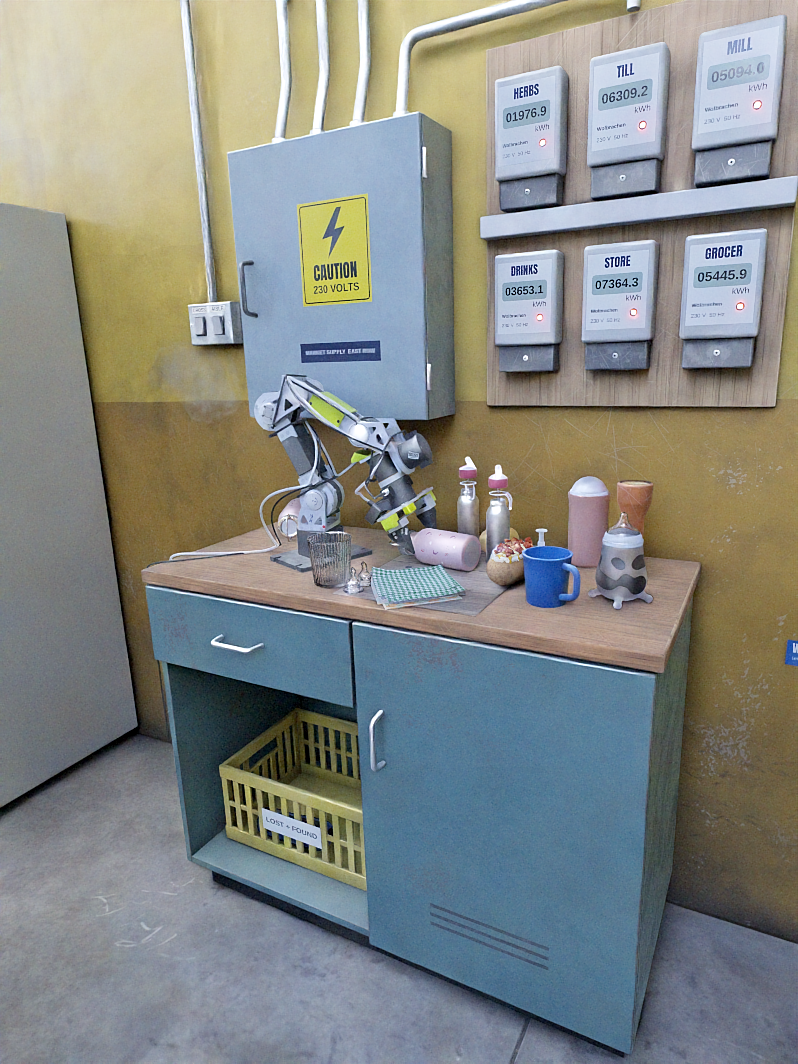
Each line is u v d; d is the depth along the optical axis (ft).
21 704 6.365
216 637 4.394
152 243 5.963
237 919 5.091
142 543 6.935
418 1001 4.399
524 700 3.501
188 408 6.215
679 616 3.571
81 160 6.123
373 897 4.346
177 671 4.950
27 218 6.002
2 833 6.118
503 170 4.228
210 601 4.412
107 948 4.877
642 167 3.906
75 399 6.569
